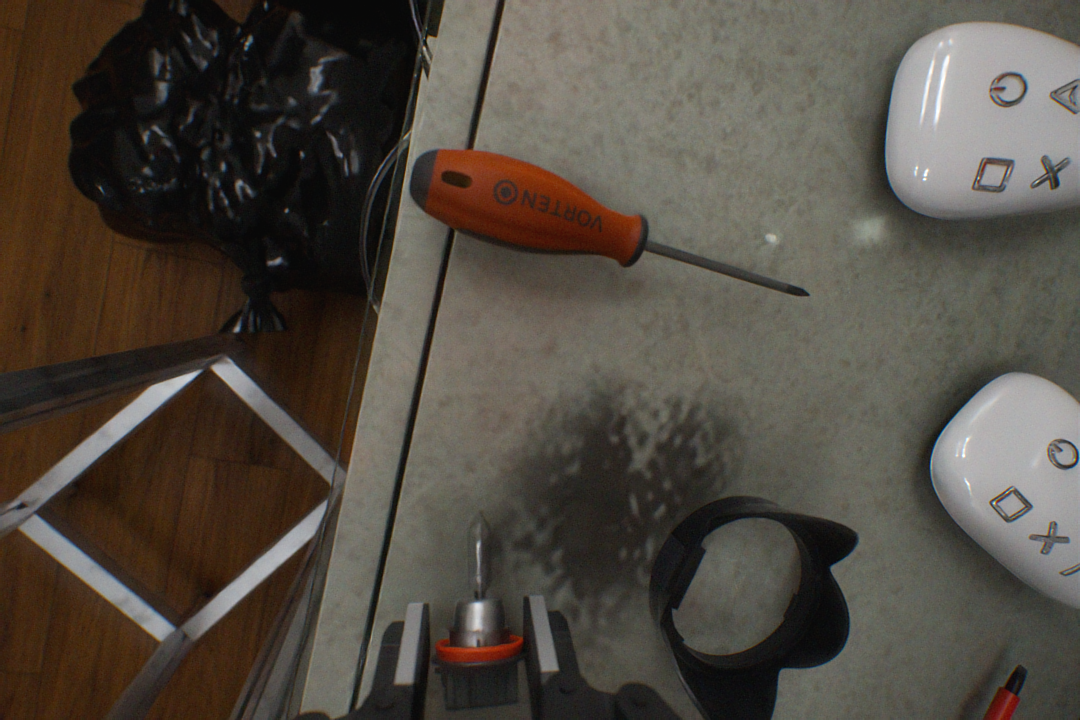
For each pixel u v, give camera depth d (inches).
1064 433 8.79
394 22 36.67
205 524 43.29
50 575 41.30
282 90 28.95
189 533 43.11
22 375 19.55
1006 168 7.87
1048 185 7.98
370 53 30.69
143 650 43.34
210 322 41.73
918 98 8.03
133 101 29.66
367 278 16.46
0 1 36.60
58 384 21.25
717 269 7.50
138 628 43.08
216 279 41.49
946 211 8.36
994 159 7.82
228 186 29.95
